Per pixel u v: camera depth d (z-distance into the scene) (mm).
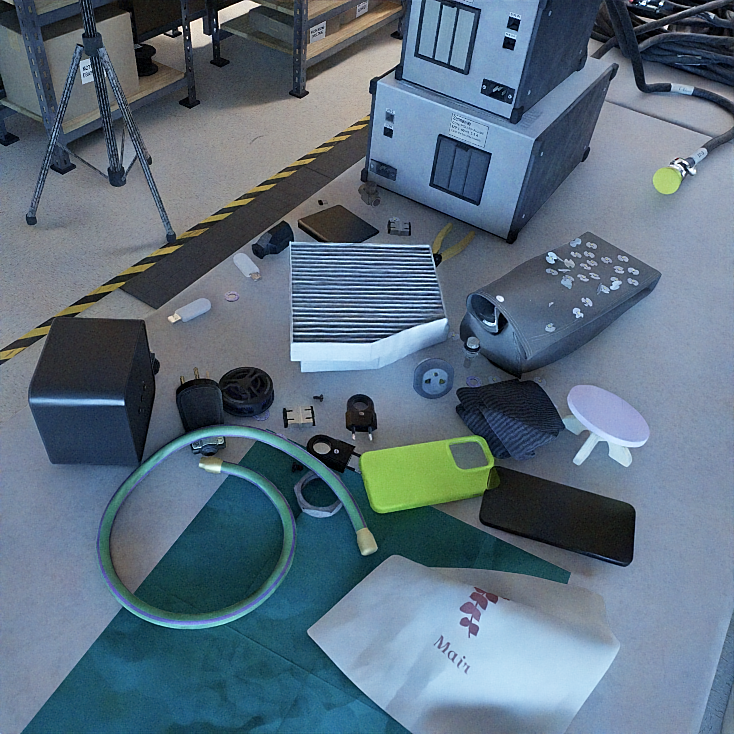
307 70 3167
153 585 688
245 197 2445
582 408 819
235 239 2275
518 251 1114
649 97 1542
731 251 1165
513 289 920
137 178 2472
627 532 763
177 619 654
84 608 667
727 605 727
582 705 646
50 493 748
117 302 2035
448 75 1029
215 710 616
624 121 1453
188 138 2683
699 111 1516
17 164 2467
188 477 776
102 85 2053
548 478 817
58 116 2062
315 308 899
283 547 716
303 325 880
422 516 768
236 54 3216
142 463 762
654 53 1652
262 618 675
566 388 919
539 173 1078
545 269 987
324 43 3006
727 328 1030
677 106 1523
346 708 626
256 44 3307
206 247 2234
